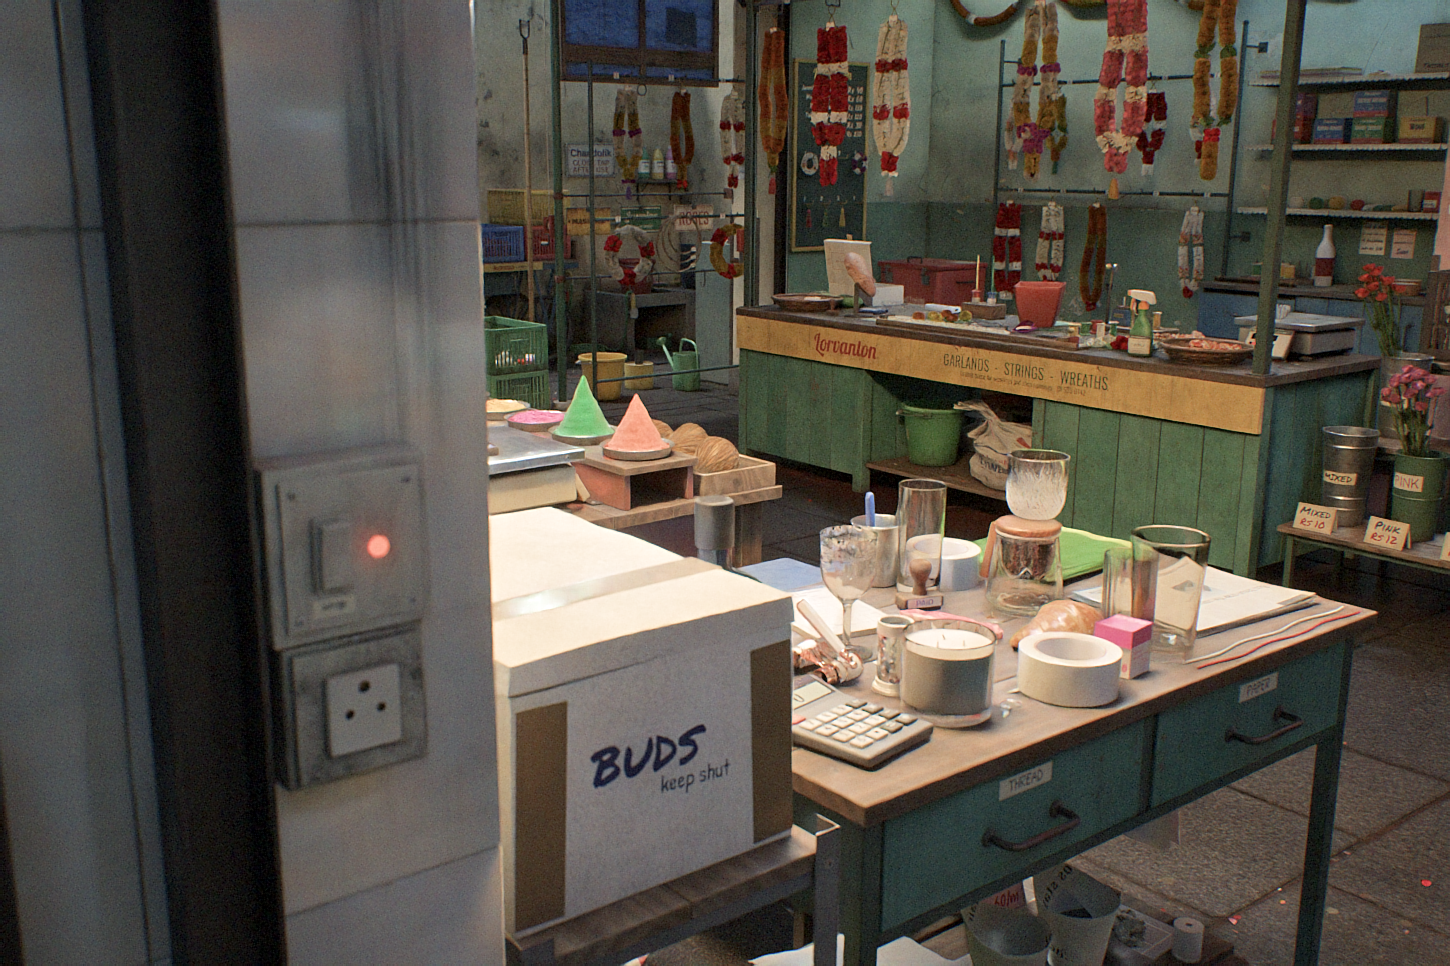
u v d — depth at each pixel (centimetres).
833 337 596.8
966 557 197.2
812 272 839.9
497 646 114.1
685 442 289.8
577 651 113.9
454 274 92.5
